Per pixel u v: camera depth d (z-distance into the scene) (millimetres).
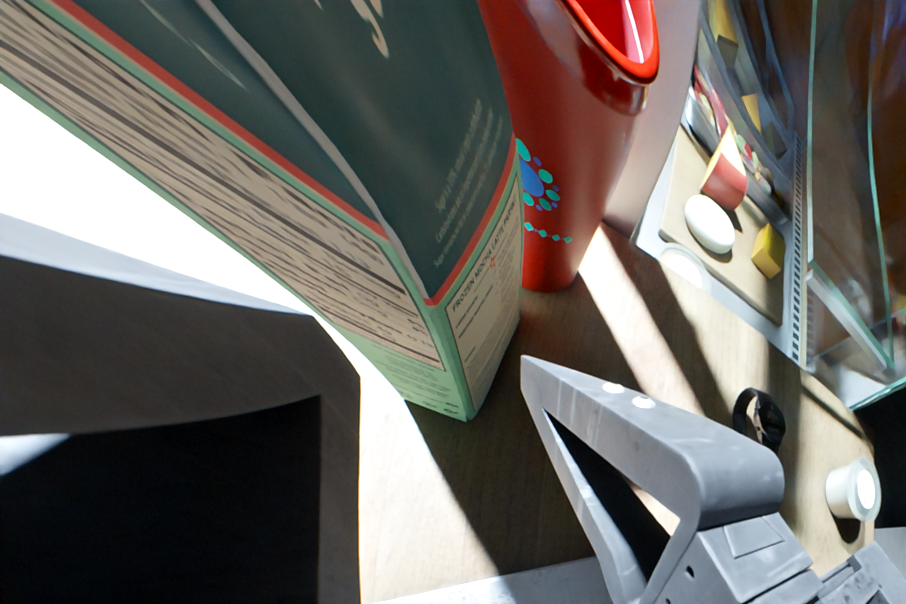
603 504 63
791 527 375
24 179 92
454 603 138
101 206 95
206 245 100
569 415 52
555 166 100
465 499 150
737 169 416
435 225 63
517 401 169
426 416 134
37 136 94
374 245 57
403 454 127
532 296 169
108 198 95
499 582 155
